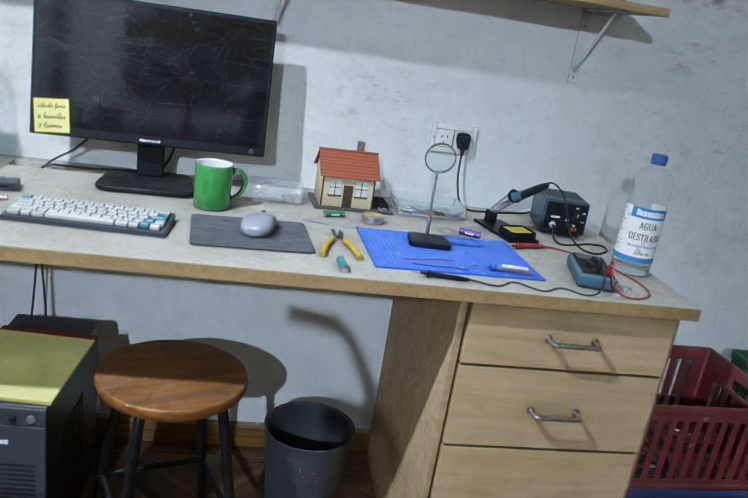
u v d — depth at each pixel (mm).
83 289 1847
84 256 1190
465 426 1433
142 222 1323
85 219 1300
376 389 2063
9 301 1830
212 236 1354
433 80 1795
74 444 1613
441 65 1786
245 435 2040
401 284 1286
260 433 2045
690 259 2067
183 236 1342
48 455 1403
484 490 1492
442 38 1764
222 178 1500
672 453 1883
